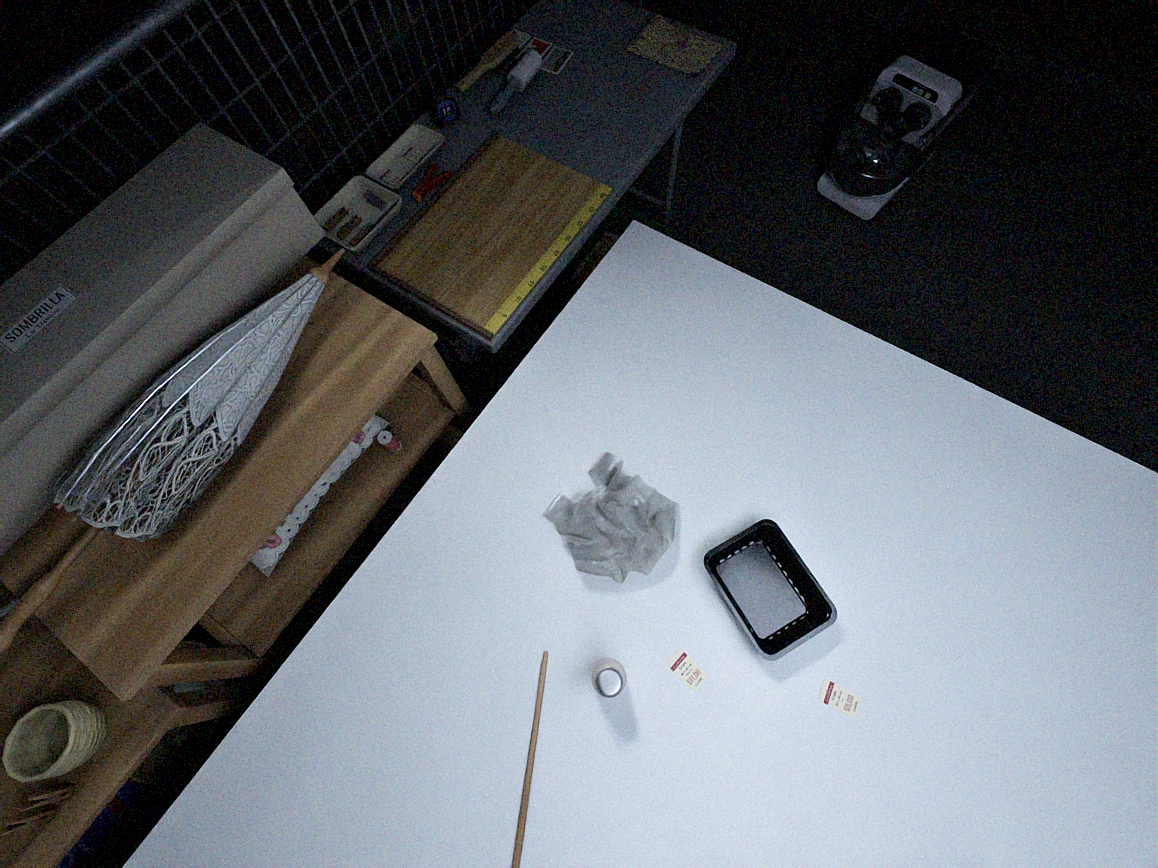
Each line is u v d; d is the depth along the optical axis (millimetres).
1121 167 2145
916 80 1727
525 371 1040
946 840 740
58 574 737
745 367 1021
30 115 829
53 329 774
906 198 2138
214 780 808
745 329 1051
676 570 889
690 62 1381
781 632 843
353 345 922
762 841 749
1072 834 736
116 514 716
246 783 805
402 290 1168
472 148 1315
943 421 963
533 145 1309
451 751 808
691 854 748
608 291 1099
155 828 789
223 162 882
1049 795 753
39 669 866
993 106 2292
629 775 786
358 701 839
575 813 772
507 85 1341
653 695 823
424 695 838
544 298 1952
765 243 2090
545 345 1059
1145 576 852
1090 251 2007
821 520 908
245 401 796
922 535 891
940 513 903
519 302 1135
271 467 846
